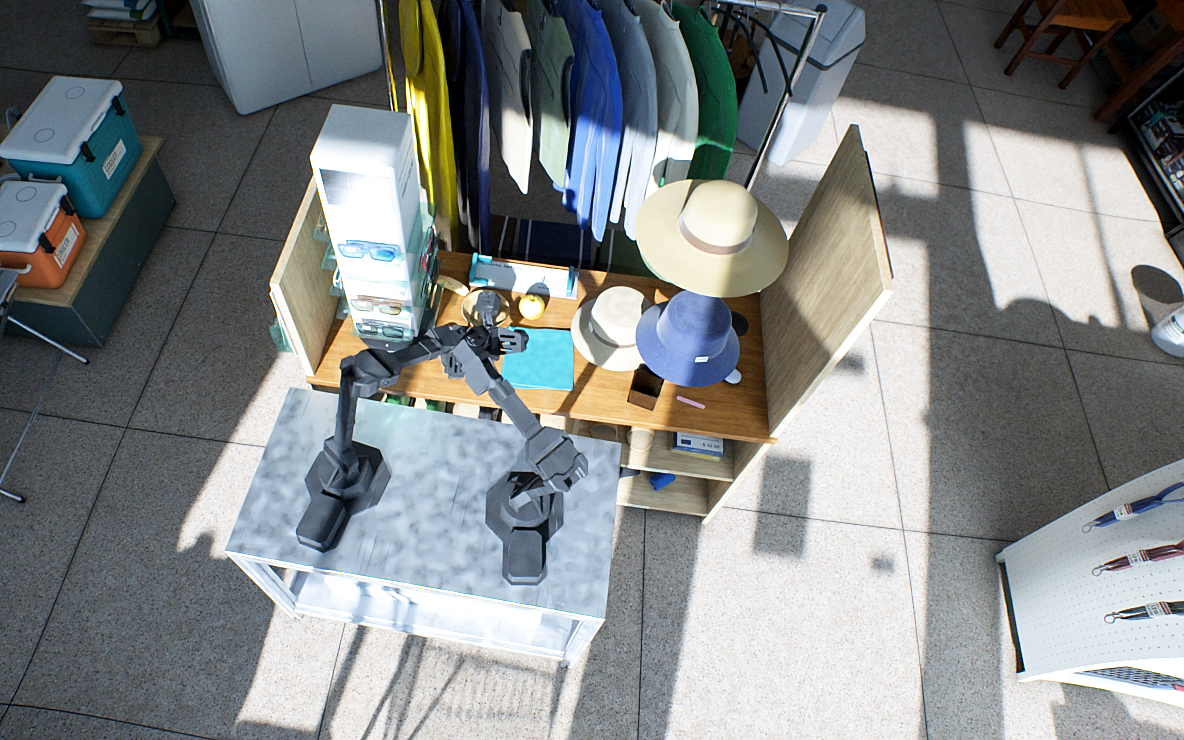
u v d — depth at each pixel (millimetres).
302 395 1985
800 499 2729
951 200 3696
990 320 3278
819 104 3468
